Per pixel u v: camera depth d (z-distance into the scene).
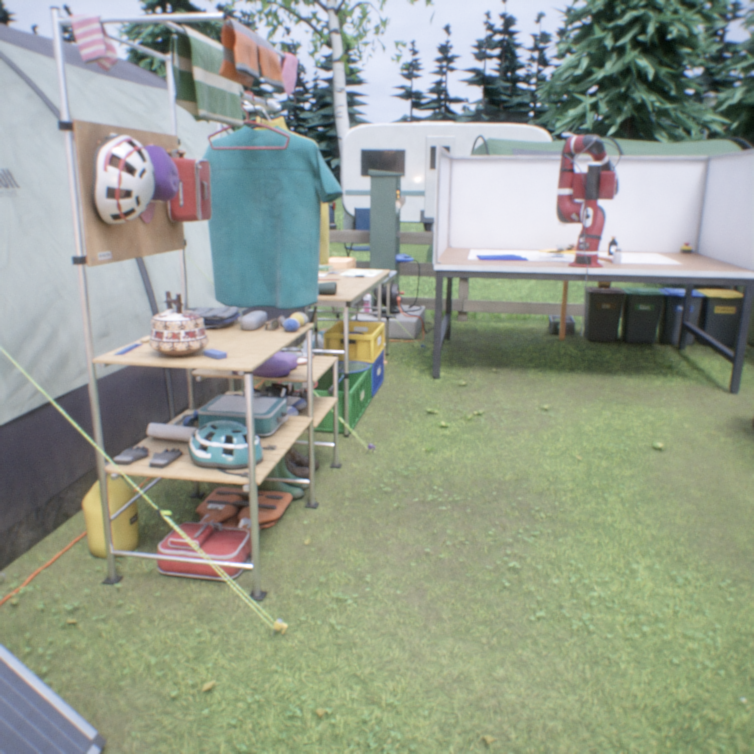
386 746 1.533
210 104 2.018
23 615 2.025
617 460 3.216
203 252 3.951
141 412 3.122
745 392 4.325
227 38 1.814
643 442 3.421
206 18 1.714
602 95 16.797
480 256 4.684
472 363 4.983
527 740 1.582
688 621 2.024
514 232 5.483
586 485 2.947
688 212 5.248
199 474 2.093
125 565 2.296
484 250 5.348
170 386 3.375
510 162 5.355
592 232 4.220
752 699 1.716
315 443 3.108
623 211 5.318
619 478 3.021
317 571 2.270
